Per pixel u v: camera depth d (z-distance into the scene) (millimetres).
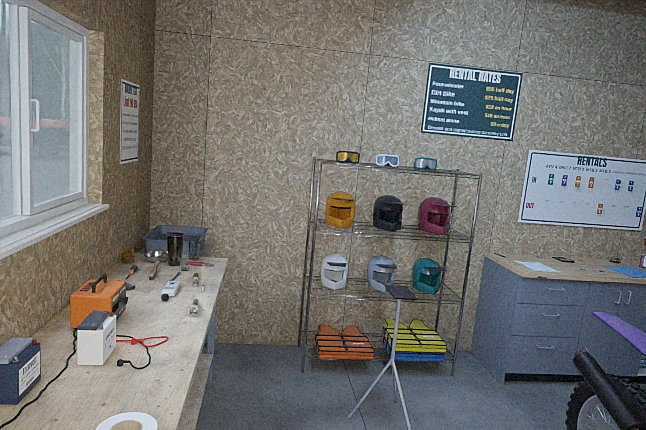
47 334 1857
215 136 3624
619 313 3630
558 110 3913
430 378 3634
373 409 3143
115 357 1725
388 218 3790
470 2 3675
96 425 1334
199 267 2922
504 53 3777
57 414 1368
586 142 3992
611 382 2070
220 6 3467
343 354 3511
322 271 3679
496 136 3885
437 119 3802
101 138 2493
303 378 3464
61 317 2024
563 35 3808
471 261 4058
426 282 3915
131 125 2994
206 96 3565
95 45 2411
